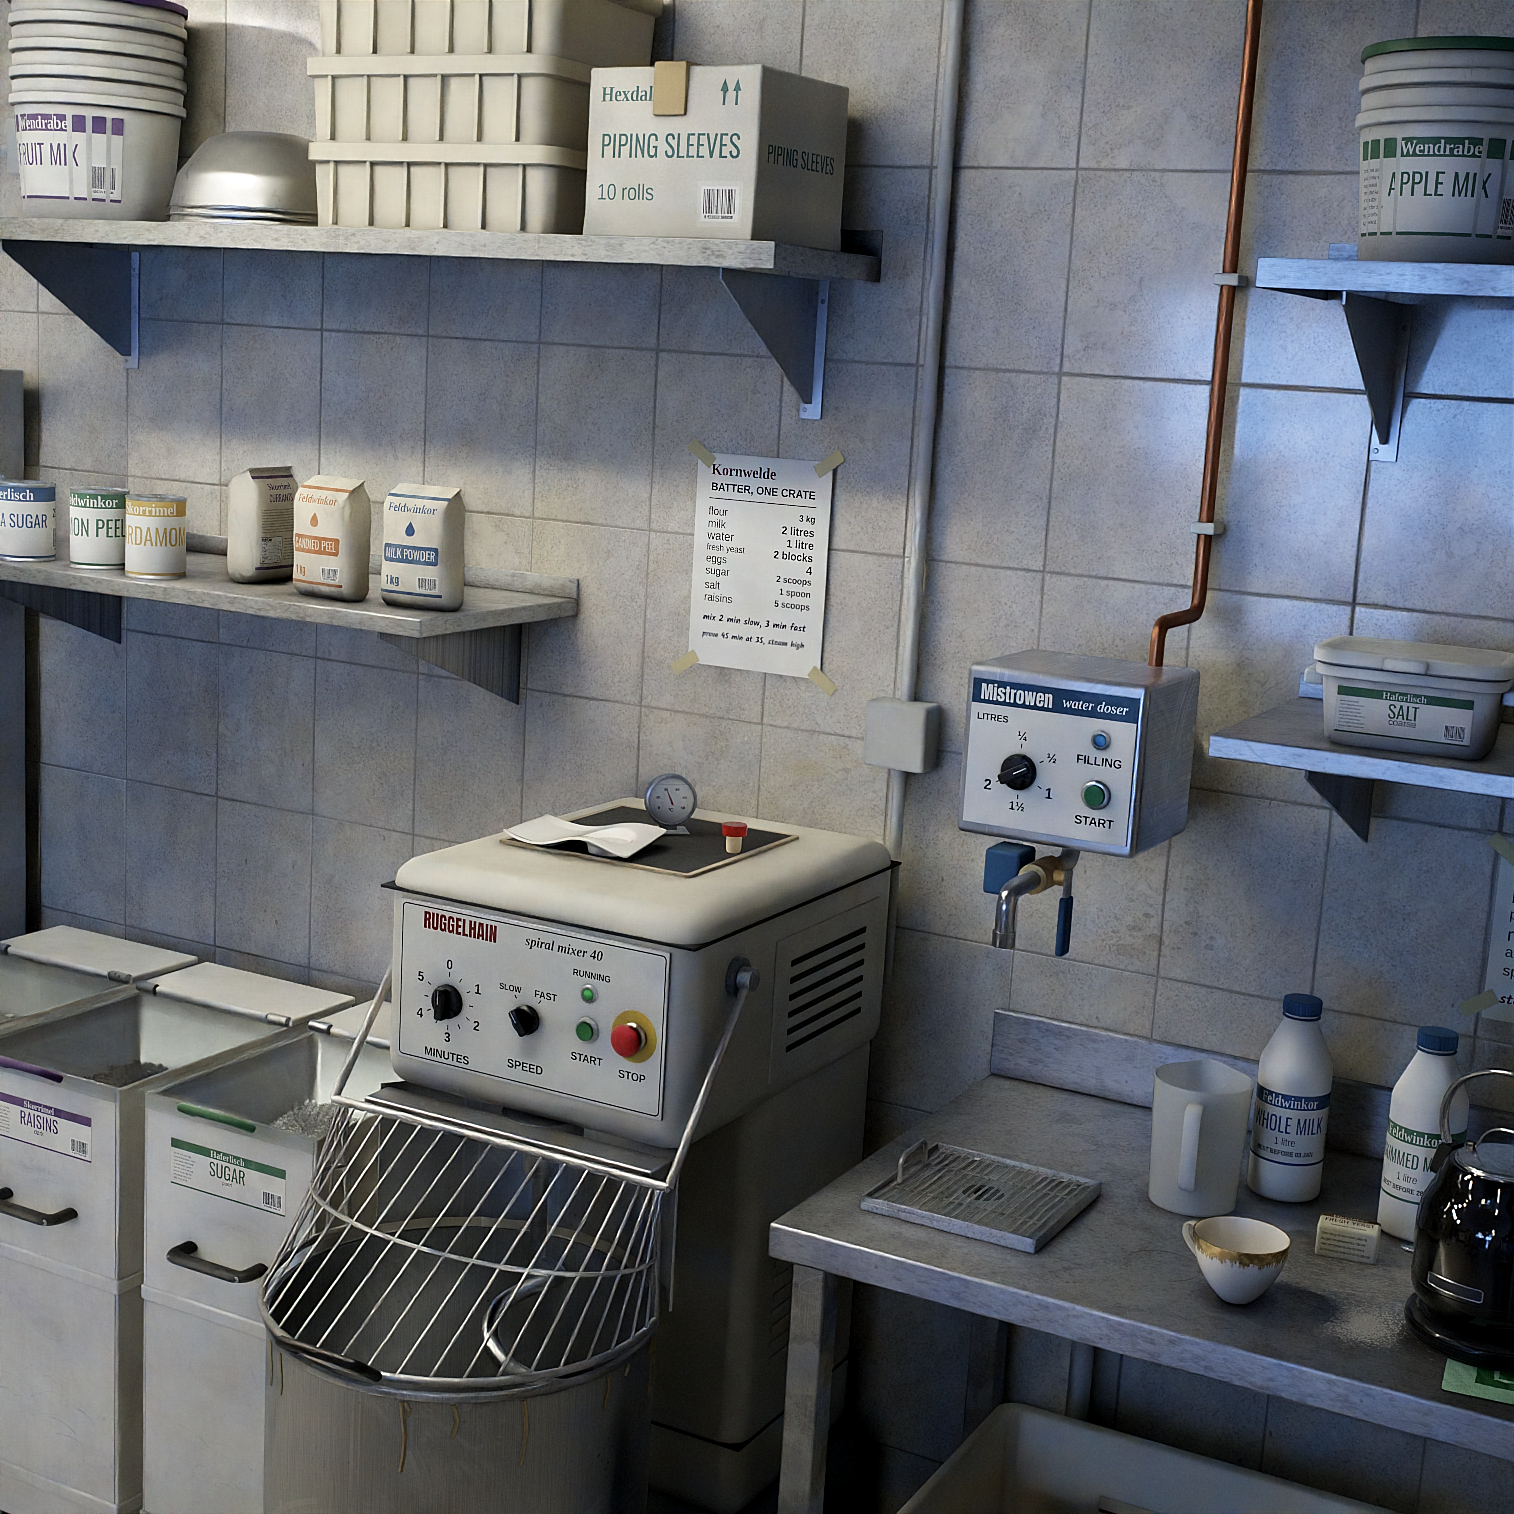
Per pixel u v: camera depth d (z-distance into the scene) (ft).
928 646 9.555
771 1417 9.266
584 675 10.438
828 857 9.125
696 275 9.857
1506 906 8.497
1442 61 7.401
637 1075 8.197
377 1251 8.876
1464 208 7.472
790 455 9.752
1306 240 8.544
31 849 12.400
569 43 9.096
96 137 10.421
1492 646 8.412
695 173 8.808
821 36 9.410
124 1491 10.120
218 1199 9.568
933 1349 10.017
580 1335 8.957
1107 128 8.862
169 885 11.923
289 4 10.740
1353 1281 7.609
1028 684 8.111
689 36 9.713
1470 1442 6.703
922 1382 10.068
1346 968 8.856
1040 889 8.120
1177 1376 9.453
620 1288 8.754
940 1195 8.082
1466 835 8.556
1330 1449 9.164
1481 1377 6.911
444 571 9.538
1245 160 8.502
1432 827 8.615
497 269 10.365
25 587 11.183
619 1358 7.913
